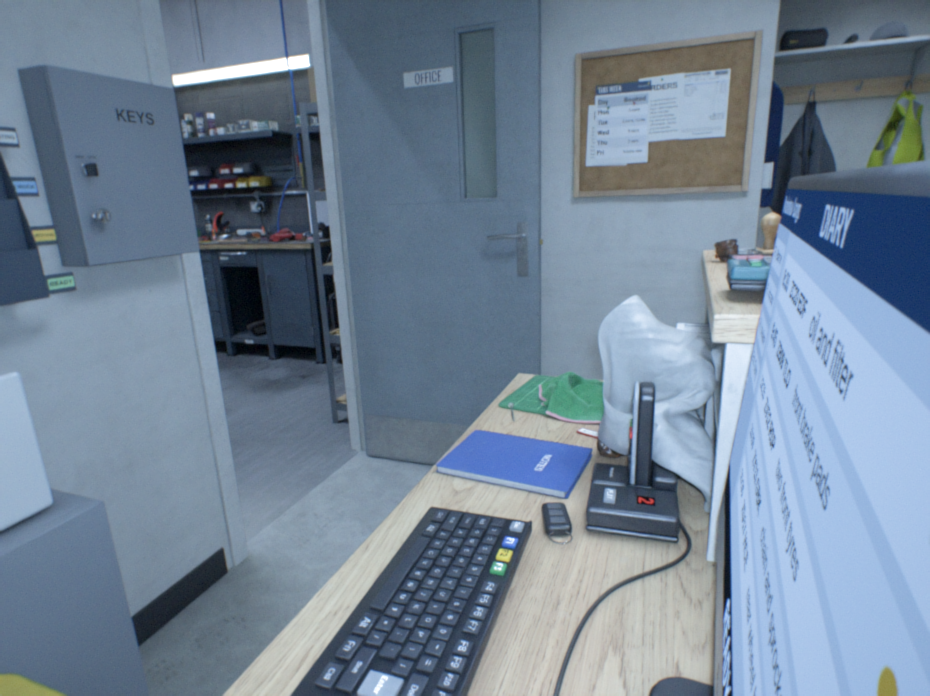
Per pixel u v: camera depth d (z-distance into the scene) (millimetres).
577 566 641
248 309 4694
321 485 2399
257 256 4145
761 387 402
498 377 2291
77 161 1231
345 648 510
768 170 1913
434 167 2157
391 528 729
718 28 1852
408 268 2311
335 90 2223
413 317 2363
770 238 938
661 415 773
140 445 1531
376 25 2095
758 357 456
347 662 499
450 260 2234
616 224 2130
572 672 500
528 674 500
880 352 154
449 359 2352
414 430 2510
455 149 2109
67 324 1329
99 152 1276
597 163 2078
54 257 1292
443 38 2018
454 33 2004
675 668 500
